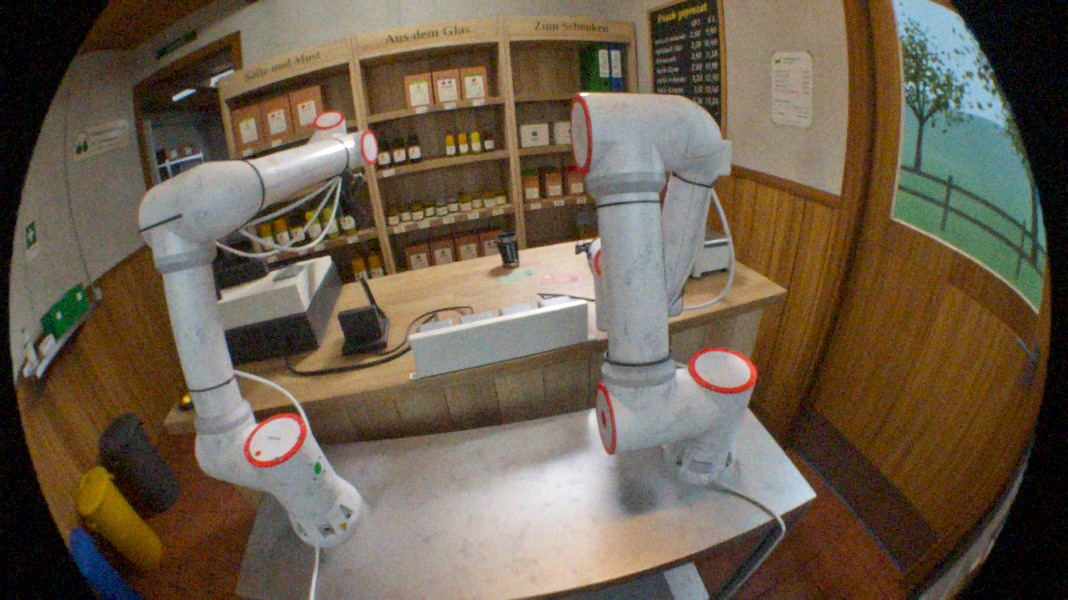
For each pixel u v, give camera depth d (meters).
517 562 0.513
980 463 0.507
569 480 0.649
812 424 1.382
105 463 1.013
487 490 0.642
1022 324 0.370
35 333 0.600
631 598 0.869
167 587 0.851
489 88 2.186
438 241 2.323
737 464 0.623
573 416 0.793
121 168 1.399
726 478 0.601
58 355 0.807
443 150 2.299
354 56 1.615
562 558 0.514
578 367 0.971
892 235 0.891
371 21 1.797
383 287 1.234
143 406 1.512
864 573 0.844
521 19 1.751
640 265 0.494
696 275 1.088
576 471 0.666
